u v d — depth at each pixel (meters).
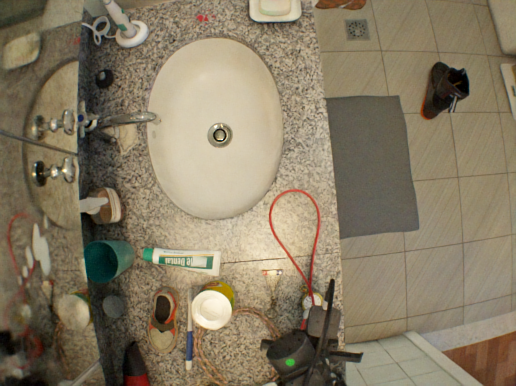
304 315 0.790
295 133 0.840
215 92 1.013
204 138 1.011
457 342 1.672
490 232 1.692
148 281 0.829
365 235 1.681
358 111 1.701
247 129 1.011
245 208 0.947
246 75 1.000
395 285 1.684
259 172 1.000
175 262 0.804
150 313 0.827
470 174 1.701
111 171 0.837
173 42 0.847
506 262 1.686
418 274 1.685
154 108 0.922
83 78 0.808
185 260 0.809
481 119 1.710
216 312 0.727
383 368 1.335
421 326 1.677
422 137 1.707
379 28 1.724
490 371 1.667
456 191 1.698
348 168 1.695
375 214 1.687
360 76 1.715
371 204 1.690
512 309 1.678
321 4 1.712
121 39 0.826
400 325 1.677
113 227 0.833
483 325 1.675
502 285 1.682
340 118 1.701
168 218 0.834
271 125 0.995
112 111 0.842
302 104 0.842
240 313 0.822
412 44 1.722
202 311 0.727
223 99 1.014
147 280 0.829
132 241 0.832
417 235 1.691
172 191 0.935
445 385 1.089
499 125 1.710
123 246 0.772
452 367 1.186
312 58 0.846
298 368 0.490
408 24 1.725
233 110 1.013
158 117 0.756
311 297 0.742
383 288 1.683
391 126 1.699
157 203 0.835
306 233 0.833
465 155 1.704
